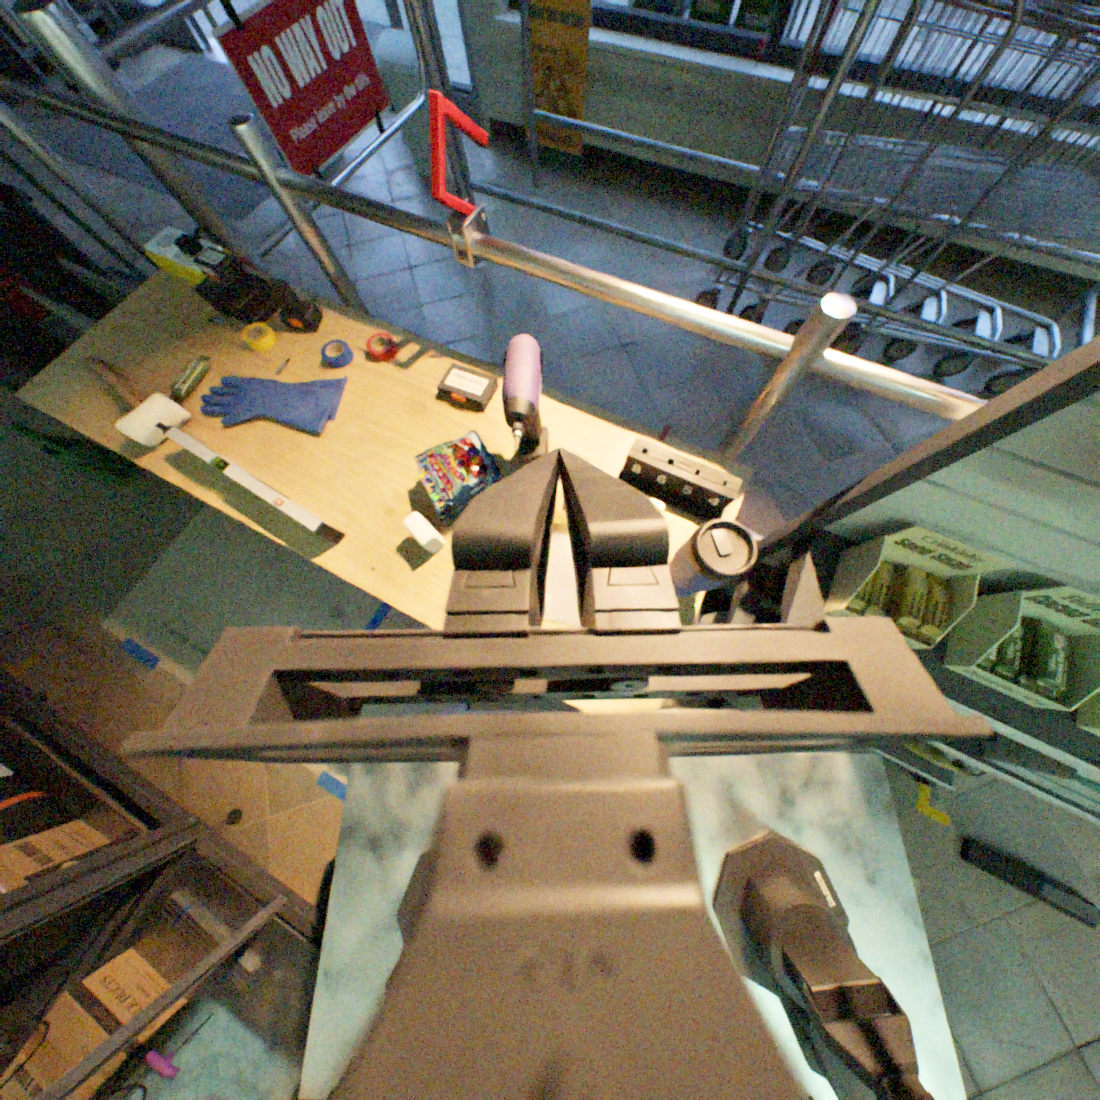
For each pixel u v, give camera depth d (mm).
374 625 1298
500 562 75
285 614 1319
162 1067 757
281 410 651
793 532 671
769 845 533
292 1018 866
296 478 623
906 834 1069
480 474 534
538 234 1927
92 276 882
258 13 846
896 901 516
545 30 1706
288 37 907
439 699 90
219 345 723
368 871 544
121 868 830
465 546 73
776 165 1766
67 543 1434
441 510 547
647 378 1613
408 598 552
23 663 1291
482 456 544
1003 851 1050
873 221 1776
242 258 788
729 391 1580
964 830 1068
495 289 1809
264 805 1135
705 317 472
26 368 1073
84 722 1225
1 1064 818
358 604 1324
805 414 1533
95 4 2580
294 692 69
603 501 85
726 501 535
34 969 908
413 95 1777
